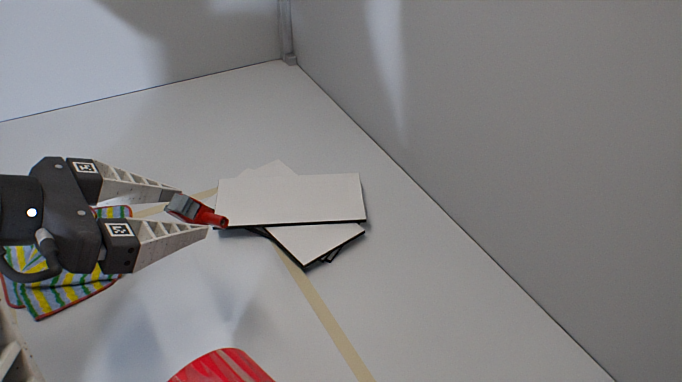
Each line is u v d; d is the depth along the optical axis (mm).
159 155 909
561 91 555
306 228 750
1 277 708
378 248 755
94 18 956
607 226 554
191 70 1090
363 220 757
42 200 450
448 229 784
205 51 1082
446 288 703
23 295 674
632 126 496
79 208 458
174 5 1006
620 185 526
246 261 735
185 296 691
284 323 661
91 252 443
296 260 713
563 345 642
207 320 664
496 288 704
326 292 697
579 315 628
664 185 486
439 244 762
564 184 588
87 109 1012
